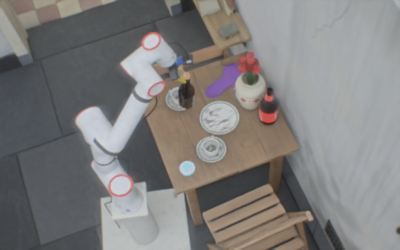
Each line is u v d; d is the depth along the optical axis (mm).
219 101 2944
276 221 2931
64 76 3997
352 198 2399
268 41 2748
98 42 4113
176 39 4079
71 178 3634
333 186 2592
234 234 2914
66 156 3708
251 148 2832
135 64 2231
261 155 2811
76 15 4240
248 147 2836
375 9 1598
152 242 3392
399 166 1828
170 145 2869
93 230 3465
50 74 4013
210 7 3095
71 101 3899
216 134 2881
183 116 2941
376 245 2324
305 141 2767
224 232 2922
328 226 2918
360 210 2356
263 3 2599
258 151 2822
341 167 2388
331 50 2021
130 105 2275
